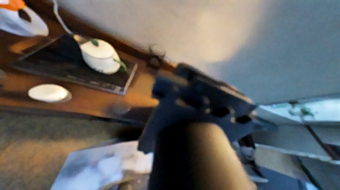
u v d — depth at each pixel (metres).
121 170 0.367
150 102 0.550
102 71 0.422
